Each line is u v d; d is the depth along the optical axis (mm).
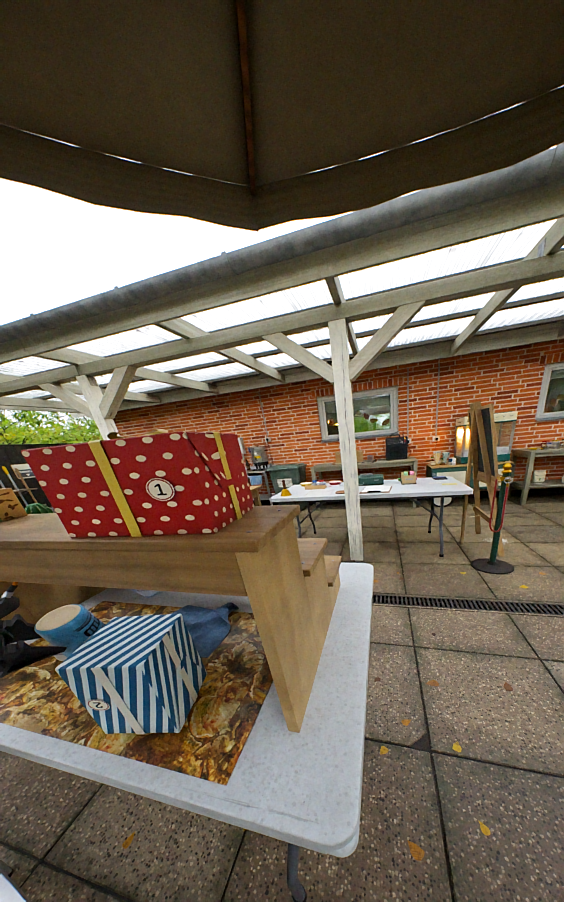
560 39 481
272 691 498
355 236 1148
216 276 1322
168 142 582
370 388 3821
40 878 708
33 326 1632
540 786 792
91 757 415
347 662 546
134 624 453
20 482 3671
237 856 715
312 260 1273
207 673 549
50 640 489
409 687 1142
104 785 899
